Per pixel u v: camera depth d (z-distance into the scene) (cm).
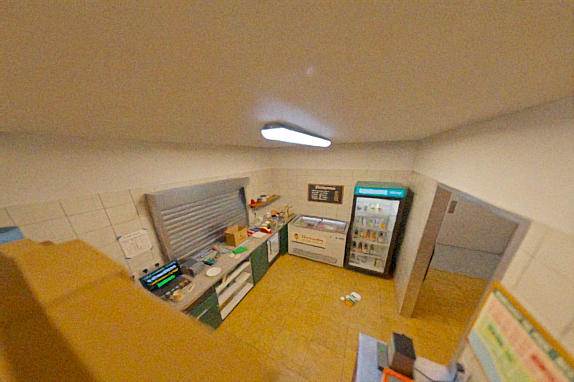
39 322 28.4
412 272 186.9
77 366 22.2
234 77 37.8
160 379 20.7
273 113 70.7
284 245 334.6
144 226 166.0
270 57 30.5
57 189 116.3
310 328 195.7
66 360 22.9
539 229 61.1
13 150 100.1
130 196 153.0
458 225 343.3
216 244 242.0
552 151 60.6
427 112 75.9
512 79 42.7
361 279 270.0
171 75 36.2
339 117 81.6
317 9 20.7
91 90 42.9
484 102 62.4
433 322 199.0
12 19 21.0
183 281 171.6
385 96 53.1
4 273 44.9
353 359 165.1
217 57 30.1
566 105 58.2
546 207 59.8
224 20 22.0
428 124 109.0
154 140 162.3
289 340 183.6
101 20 21.5
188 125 92.1
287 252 350.4
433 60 32.9
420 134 169.1
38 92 43.3
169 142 176.4
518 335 61.4
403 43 27.5
